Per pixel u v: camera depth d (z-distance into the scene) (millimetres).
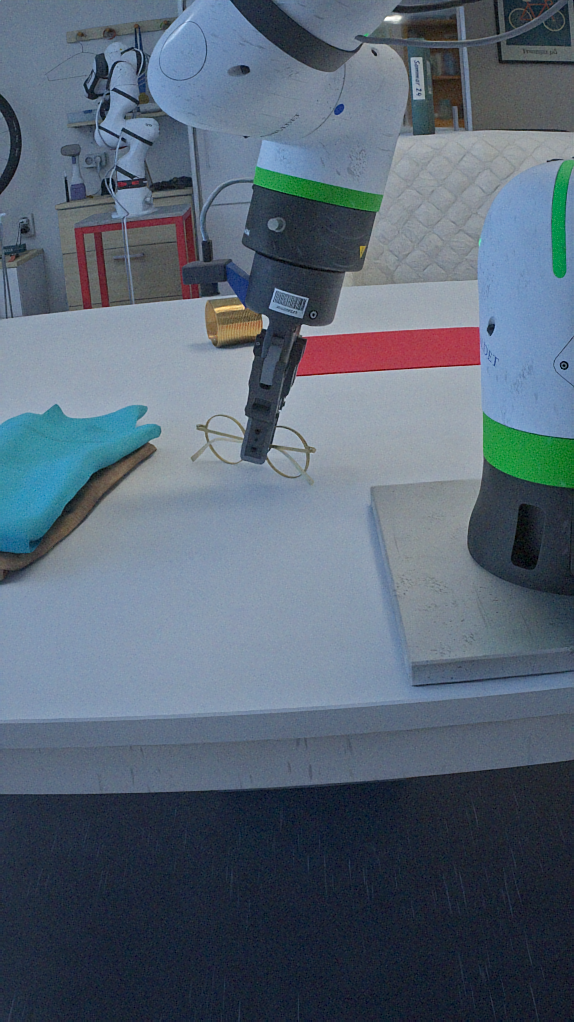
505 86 4373
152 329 1485
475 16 4236
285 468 856
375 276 1978
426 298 1562
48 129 4456
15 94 4381
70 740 519
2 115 4420
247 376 1165
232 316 1290
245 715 513
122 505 803
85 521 777
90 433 937
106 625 612
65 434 932
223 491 816
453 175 1896
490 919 1003
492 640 529
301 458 878
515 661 516
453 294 1584
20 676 558
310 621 599
